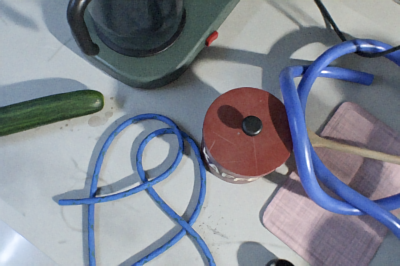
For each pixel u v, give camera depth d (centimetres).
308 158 38.5
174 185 46.7
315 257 44.4
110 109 49.3
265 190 46.9
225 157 38.9
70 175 46.5
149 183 45.0
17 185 45.9
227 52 52.6
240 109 40.6
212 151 39.1
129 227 44.9
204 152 44.0
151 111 49.5
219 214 45.8
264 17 54.5
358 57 53.1
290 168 47.9
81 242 44.2
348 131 49.4
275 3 55.3
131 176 46.8
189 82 51.0
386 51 45.6
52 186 46.0
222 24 53.9
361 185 47.3
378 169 48.0
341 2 55.8
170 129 48.0
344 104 50.5
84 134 48.2
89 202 44.1
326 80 51.9
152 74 46.7
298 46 53.3
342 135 49.2
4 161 46.7
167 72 47.0
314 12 55.1
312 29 54.2
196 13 49.6
